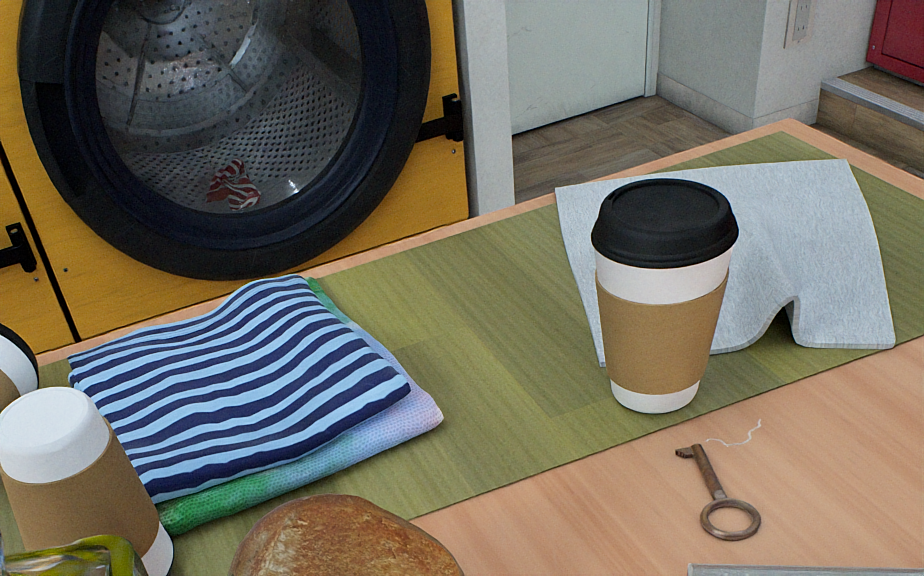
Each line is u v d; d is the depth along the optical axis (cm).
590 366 55.1
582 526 46.2
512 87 257.9
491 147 191.3
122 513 42.8
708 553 43.7
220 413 54.0
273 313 60.9
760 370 52.4
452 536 47.1
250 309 62.5
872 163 67.0
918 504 43.8
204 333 62.6
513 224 68.6
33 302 180.9
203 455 50.1
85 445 40.3
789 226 61.7
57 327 185.4
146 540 44.5
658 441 49.7
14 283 177.6
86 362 61.0
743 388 51.5
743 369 52.7
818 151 69.3
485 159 192.4
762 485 46.3
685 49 253.7
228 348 59.7
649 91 271.5
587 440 50.5
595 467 49.1
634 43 261.5
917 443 46.7
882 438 47.3
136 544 43.9
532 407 53.2
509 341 58.2
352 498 37.2
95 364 60.5
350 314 63.3
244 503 50.0
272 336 59.1
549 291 61.5
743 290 56.4
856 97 228.7
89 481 40.9
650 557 44.1
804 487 45.7
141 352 60.6
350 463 51.3
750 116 238.4
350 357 54.2
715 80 246.4
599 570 44.0
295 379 55.2
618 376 50.1
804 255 59.2
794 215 62.7
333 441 51.9
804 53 231.3
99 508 41.7
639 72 267.1
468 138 191.5
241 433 52.6
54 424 40.4
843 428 48.2
